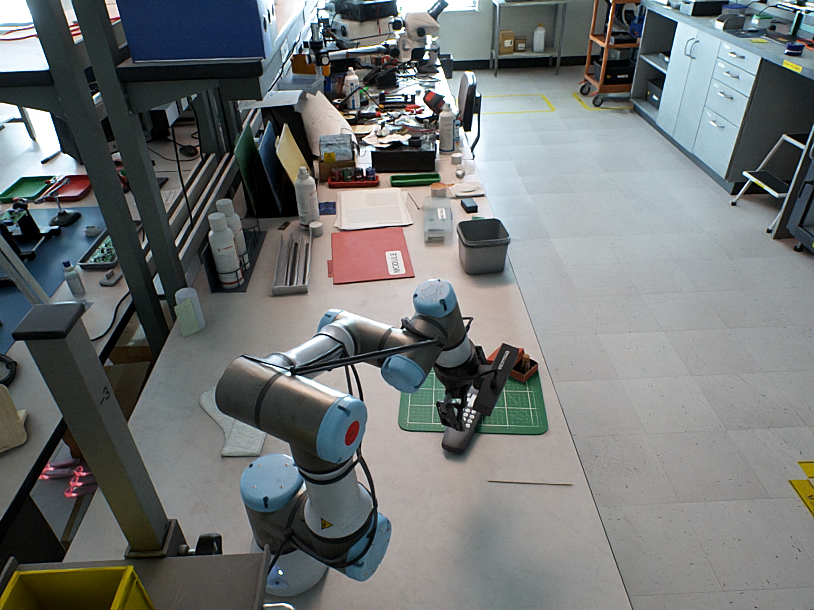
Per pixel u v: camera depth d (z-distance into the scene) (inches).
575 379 97.13
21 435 46.04
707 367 98.58
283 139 77.68
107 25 47.74
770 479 79.93
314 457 25.67
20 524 53.12
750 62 136.54
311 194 71.57
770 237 133.37
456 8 251.93
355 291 62.57
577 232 137.90
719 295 115.45
